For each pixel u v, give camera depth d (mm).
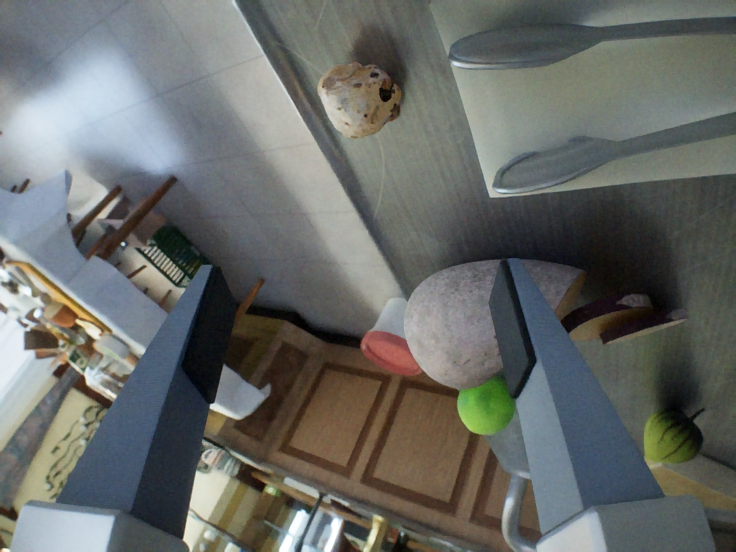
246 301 2451
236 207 2036
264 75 1340
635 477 75
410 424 2088
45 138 2283
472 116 198
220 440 2222
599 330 258
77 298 1559
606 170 190
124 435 82
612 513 67
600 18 147
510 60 144
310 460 2174
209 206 2132
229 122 1581
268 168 1706
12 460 3742
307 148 1528
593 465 77
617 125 174
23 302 2757
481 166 214
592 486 74
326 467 2112
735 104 147
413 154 240
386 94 196
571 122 182
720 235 198
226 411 2189
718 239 201
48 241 1438
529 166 198
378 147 246
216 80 1436
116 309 1677
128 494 74
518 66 143
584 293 273
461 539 1648
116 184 2363
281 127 1496
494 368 257
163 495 84
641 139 165
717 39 134
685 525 65
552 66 168
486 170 215
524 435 105
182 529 91
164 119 1719
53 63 1704
